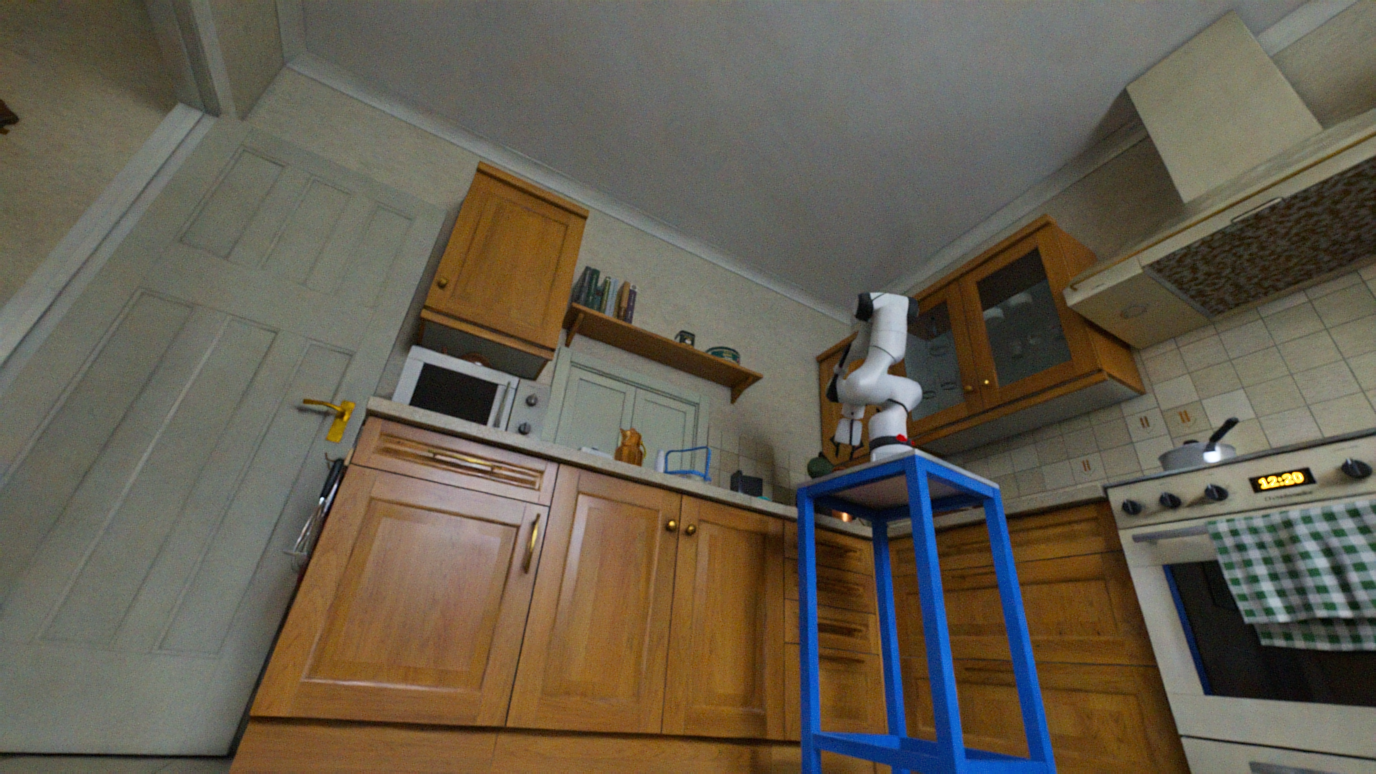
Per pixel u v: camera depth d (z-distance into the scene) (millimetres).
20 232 1664
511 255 2129
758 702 1649
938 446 2548
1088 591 1460
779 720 1654
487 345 2088
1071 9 1914
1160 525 1339
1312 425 1565
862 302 1825
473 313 1953
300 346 1797
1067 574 1515
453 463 1475
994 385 2178
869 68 2160
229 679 1418
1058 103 2216
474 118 2529
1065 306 2012
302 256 1918
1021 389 2070
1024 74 2126
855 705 1810
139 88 1991
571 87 2348
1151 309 1810
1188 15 1898
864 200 2748
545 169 2746
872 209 2795
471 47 2231
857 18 2003
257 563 1544
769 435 2873
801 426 3018
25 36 1873
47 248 1681
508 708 1326
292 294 1843
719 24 2065
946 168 2537
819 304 3493
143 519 1454
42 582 1312
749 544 1848
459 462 1482
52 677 1265
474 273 2018
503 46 2216
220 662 1421
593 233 2807
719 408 2774
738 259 3212
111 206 1705
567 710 1380
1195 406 1822
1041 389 2005
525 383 1831
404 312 2021
